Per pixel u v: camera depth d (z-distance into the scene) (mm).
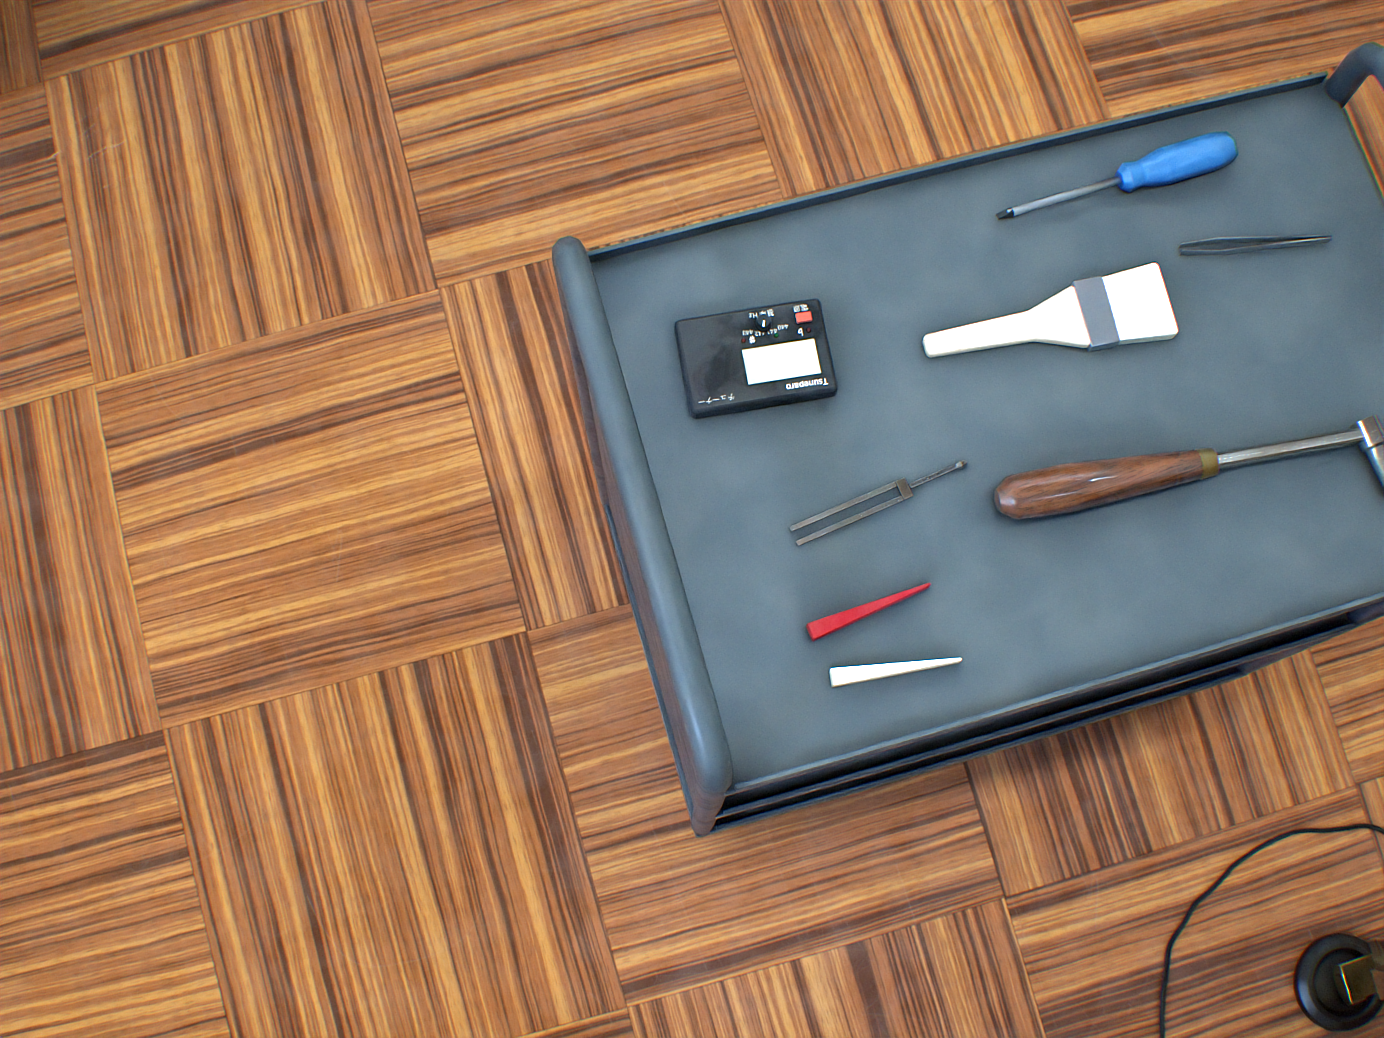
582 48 2081
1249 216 1178
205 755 1872
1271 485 1129
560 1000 1801
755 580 1118
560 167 2041
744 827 1844
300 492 1945
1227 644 1088
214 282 2012
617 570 1917
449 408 1967
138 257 2022
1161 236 1174
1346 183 1184
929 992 1797
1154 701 1698
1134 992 1792
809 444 1140
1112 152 1191
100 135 2064
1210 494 1128
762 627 1110
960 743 1383
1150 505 1126
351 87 2073
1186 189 1183
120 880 1838
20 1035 1797
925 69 2067
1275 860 1824
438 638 1901
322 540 1931
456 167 2043
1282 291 1163
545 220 2024
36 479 1954
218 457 1957
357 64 2081
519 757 1867
